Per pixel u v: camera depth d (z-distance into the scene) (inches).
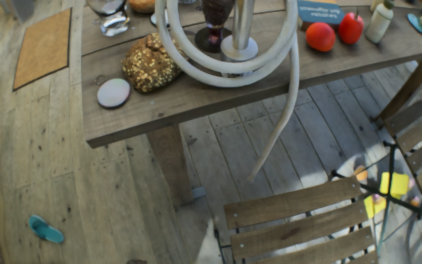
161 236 39.15
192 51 13.97
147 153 46.03
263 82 16.50
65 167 44.11
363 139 47.99
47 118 49.21
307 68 17.24
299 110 50.95
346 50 18.44
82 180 43.09
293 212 23.76
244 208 23.99
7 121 48.72
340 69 17.38
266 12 20.37
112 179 43.48
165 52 15.59
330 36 16.64
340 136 48.26
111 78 16.54
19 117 49.27
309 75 16.93
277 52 14.13
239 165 45.28
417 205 38.56
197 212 41.23
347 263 20.99
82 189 42.28
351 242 22.03
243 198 42.48
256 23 19.40
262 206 24.08
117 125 14.84
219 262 37.34
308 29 17.46
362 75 56.48
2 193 40.34
